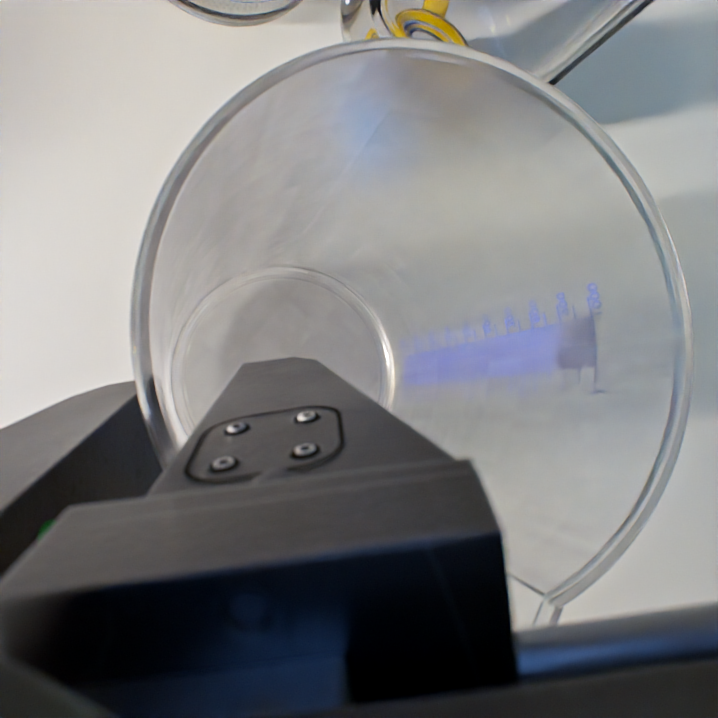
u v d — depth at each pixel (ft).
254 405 0.314
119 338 0.820
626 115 1.116
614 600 0.999
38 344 0.790
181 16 0.893
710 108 1.180
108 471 0.323
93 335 0.811
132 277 0.833
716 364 1.114
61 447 0.296
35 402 0.782
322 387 0.327
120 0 0.869
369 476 0.166
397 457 0.227
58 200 0.816
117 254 0.831
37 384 0.785
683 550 1.049
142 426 0.375
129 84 0.860
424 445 0.234
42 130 0.820
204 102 0.889
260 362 0.402
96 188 0.832
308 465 0.230
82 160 0.831
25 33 0.827
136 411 0.369
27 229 0.801
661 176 1.124
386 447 0.238
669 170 1.131
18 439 0.321
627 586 1.009
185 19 0.894
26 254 0.798
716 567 1.066
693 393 1.092
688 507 1.062
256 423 0.286
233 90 0.904
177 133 0.873
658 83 1.147
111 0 0.865
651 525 1.035
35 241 0.803
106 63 0.854
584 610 0.980
